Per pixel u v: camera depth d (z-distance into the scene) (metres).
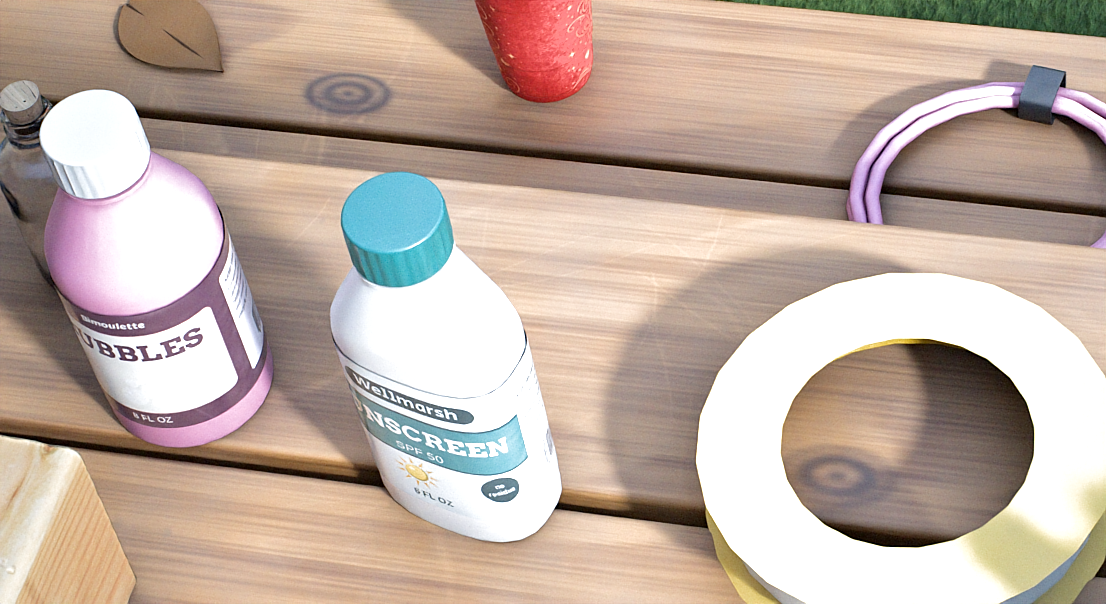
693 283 1.099
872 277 1.052
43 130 0.967
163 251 0.992
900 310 1.043
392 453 1.013
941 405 1.058
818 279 1.096
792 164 1.524
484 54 1.587
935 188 1.509
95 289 0.994
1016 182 1.506
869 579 0.977
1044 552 0.978
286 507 1.053
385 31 1.602
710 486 1.004
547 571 1.028
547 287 1.103
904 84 1.551
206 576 1.037
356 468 1.065
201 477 1.063
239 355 1.049
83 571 0.985
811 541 0.988
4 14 1.633
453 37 1.596
